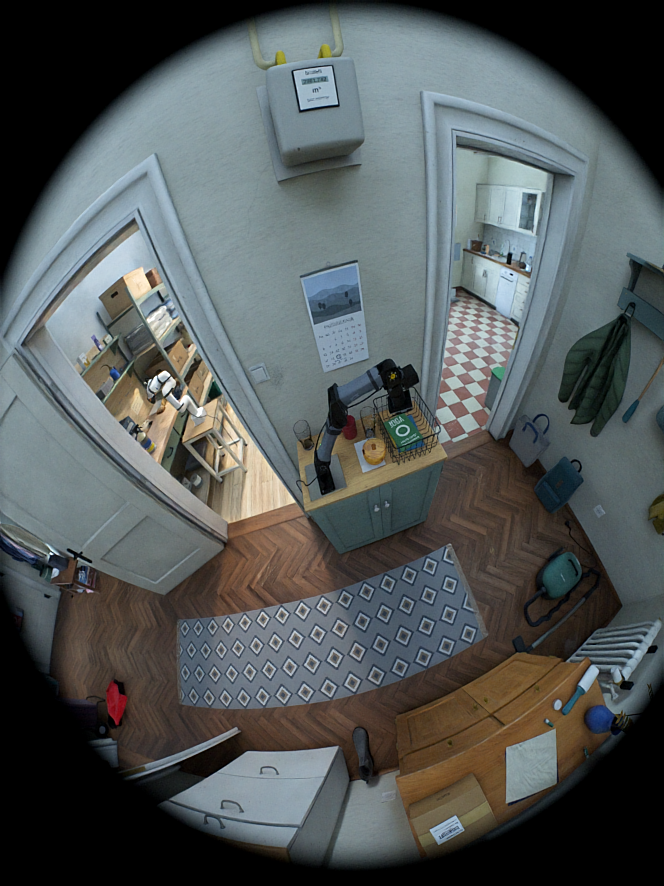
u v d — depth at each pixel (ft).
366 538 5.190
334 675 3.884
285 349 3.045
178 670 3.859
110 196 0.975
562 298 3.567
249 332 2.717
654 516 1.956
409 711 2.957
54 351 1.745
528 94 0.984
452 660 3.691
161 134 0.889
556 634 3.272
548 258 3.073
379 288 2.819
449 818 0.727
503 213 9.047
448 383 8.843
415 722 2.481
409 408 2.861
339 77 0.823
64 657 3.034
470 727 1.757
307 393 3.666
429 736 1.955
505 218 9.116
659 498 2.006
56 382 1.790
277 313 2.675
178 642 4.357
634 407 2.407
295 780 1.754
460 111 1.299
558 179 2.009
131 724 2.489
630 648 1.459
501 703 1.888
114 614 4.655
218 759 2.497
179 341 7.183
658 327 1.606
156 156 1.001
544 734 1.114
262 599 5.121
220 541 6.004
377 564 5.338
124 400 5.216
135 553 3.987
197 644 4.354
